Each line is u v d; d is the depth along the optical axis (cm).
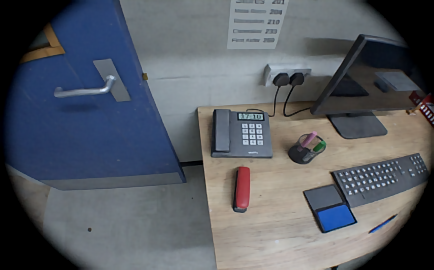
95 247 96.4
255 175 57.2
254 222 48.1
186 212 114.0
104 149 73.0
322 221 46.9
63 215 107.1
